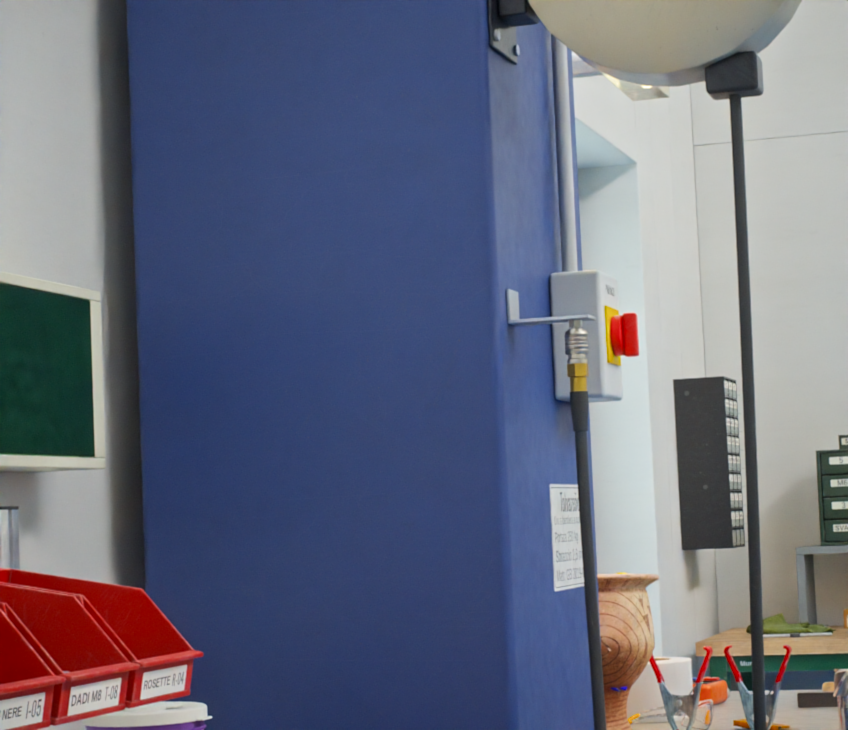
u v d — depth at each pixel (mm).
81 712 1397
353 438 2377
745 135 6603
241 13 2452
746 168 6596
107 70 2561
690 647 6051
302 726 2374
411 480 2353
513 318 2384
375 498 2365
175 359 2449
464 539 2331
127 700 1474
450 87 2368
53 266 2391
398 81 2388
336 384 2387
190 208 2456
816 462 6212
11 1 2335
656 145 6049
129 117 2613
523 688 2337
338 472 2380
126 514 2531
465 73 2364
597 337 2550
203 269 2446
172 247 2460
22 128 2340
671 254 6167
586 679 2631
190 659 1564
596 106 5289
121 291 2558
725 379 6084
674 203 6270
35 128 2370
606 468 5733
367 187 2391
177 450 2442
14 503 2267
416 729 2334
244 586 2406
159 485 2446
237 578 2409
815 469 6473
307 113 2419
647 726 3602
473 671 2318
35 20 2387
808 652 5755
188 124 2463
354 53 2406
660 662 3672
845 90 6518
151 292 2464
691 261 6491
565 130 2628
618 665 3155
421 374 2358
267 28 2441
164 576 2437
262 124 2435
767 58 6598
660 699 3661
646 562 5684
